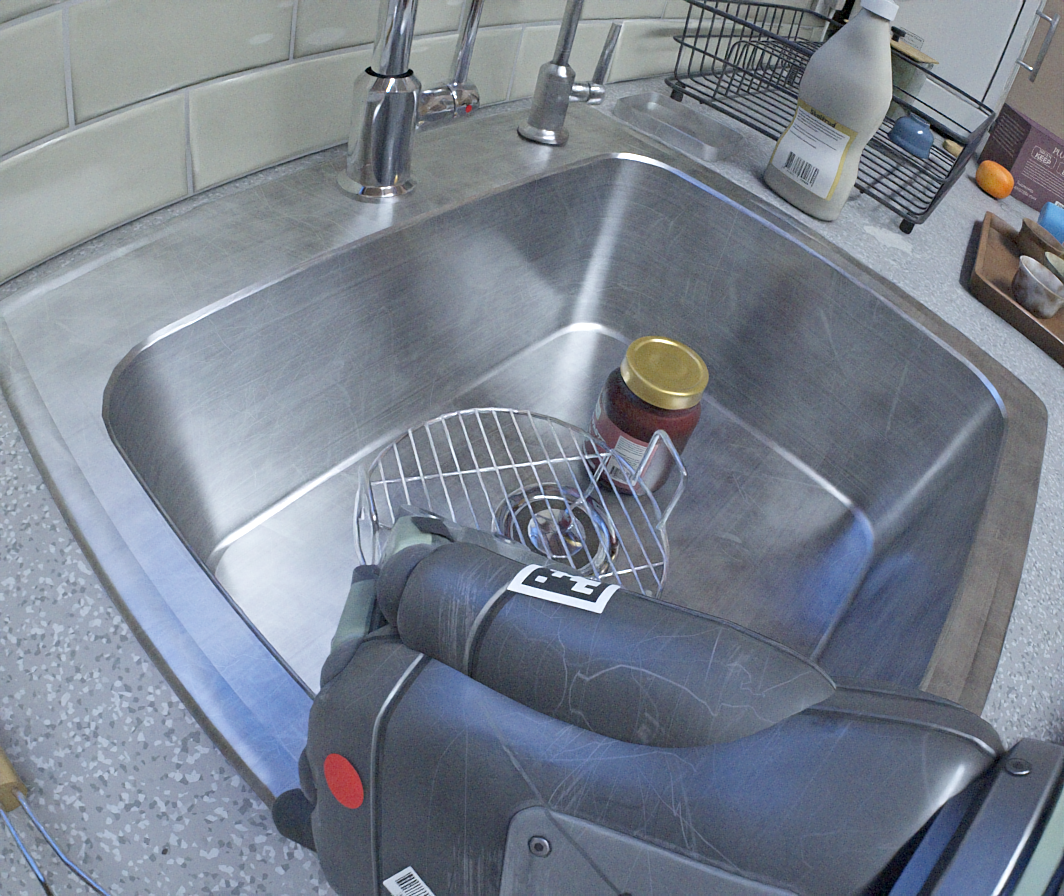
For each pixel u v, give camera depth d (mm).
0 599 200
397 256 419
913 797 62
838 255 505
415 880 88
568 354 622
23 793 143
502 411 488
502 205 471
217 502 407
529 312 585
